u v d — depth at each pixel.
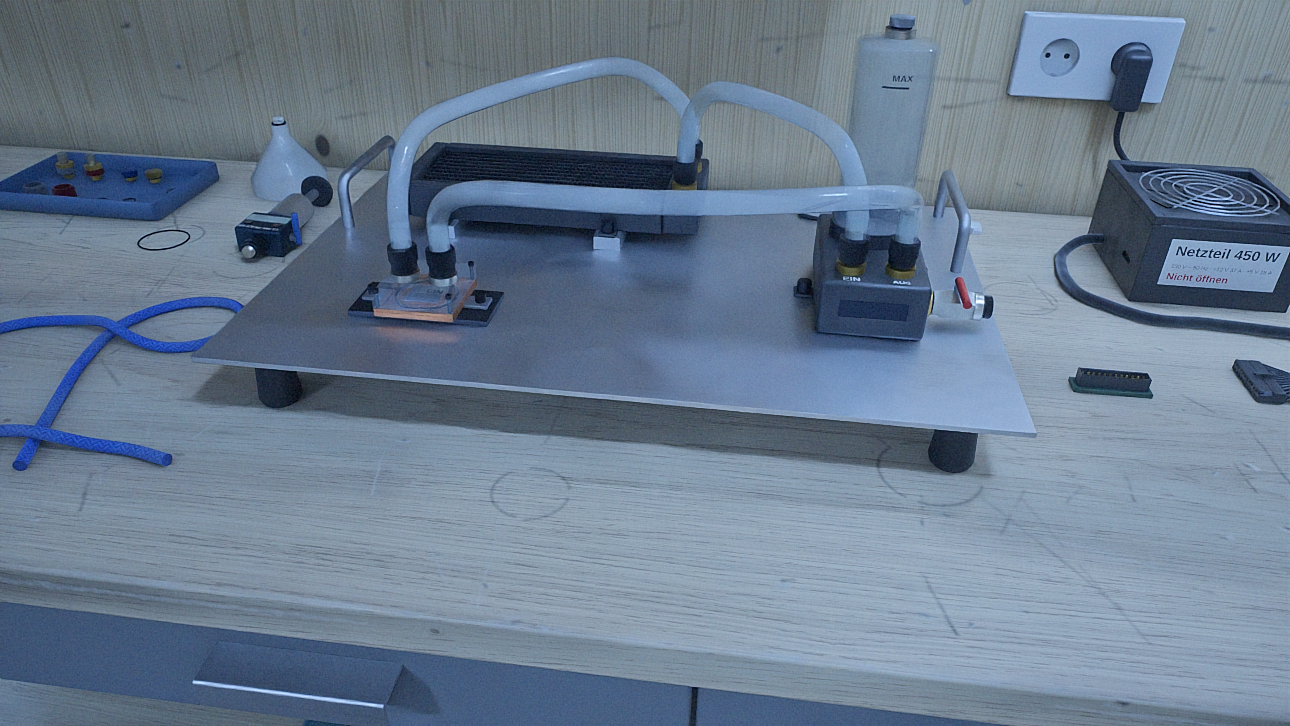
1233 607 0.542
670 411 0.702
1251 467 0.656
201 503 0.605
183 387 0.719
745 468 0.645
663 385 0.634
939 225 0.875
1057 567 0.568
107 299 0.838
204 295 0.847
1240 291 0.846
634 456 0.655
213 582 0.546
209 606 0.548
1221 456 0.666
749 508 0.610
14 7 1.092
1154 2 0.927
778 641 0.515
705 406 0.618
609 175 0.875
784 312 0.725
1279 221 0.814
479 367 0.650
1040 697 0.494
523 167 0.886
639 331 0.696
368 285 0.720
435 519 0.596
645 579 0.554
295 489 0.618
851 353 0.674
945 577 0.559
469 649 0.537
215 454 0.649
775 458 0.655
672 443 0.668
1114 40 0.940
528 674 0.596
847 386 0.637
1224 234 0.820
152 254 0.917
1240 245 0.823
